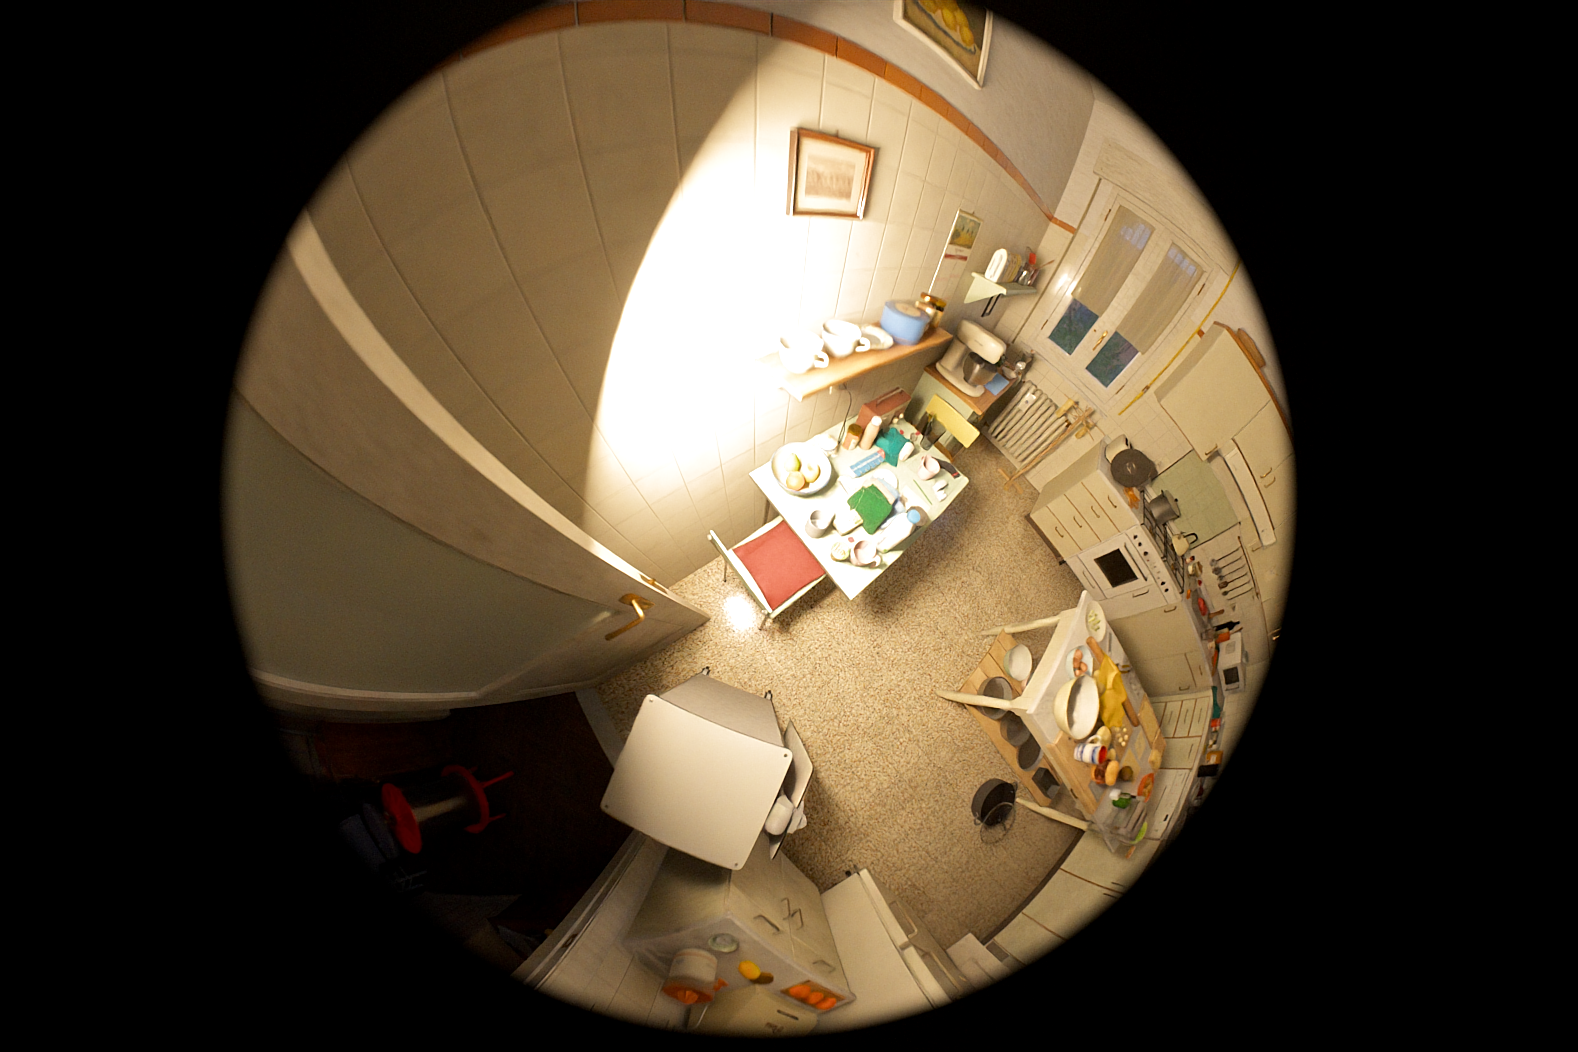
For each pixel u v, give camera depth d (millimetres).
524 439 464
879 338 756
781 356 635
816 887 655
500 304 270
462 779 628
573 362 427
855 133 284
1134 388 904
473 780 653
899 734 1194
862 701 1312
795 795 565
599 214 262
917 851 769
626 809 467
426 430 131
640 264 364
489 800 775
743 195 342
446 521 189
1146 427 909
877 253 598
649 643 1167
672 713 629
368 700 180
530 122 101
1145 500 1023
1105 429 1236
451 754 849
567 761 1054
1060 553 1594
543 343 364
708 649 1473
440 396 287
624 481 759
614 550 984
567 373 435
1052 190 564
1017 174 446
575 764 1053
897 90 194
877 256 608
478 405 350
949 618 1527
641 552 1122
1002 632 1241
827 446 1135
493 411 379
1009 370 1492
